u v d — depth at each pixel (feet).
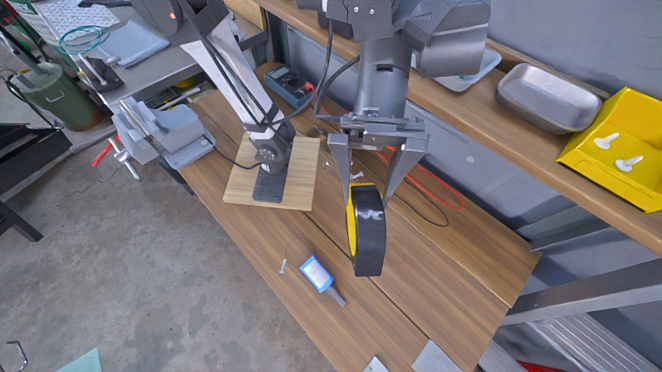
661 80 1.002
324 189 1.917
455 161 2.016
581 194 0.928
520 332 2.821
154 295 3.886
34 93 4.529
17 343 2.824
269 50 3.089
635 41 0.990
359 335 1.436
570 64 1.169
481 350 1.411
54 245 4.250
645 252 1.416
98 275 4.020
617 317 1.800
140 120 1.705
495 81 1.236
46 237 4.317
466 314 1.501
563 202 1.582
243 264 4.142
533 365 2.988
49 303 3.807
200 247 4.273
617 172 0.872
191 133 1.993
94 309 3.776
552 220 1.564
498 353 2.061
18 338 3.576
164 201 4.697
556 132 1.016
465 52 0.703
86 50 2.467
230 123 2.243
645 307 1.607
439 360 1.377
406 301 1.532
